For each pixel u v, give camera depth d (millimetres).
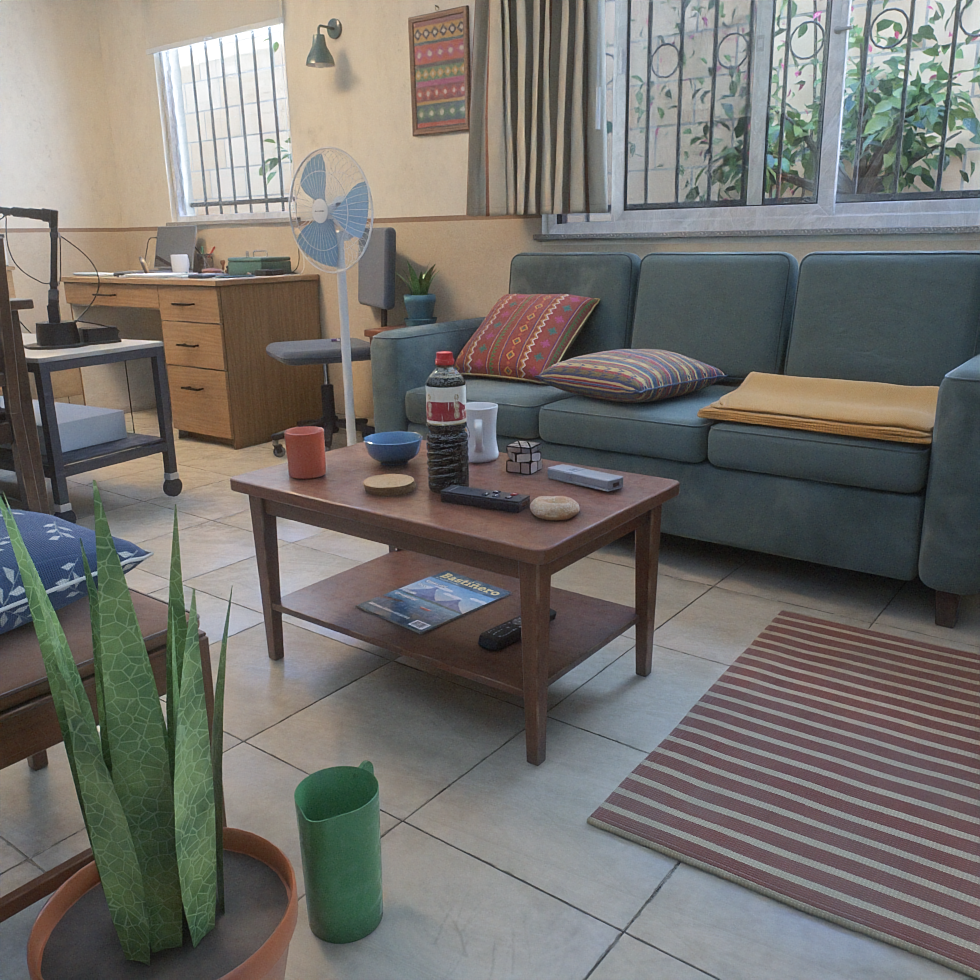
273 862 1006
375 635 1762
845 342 2525
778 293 2652
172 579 880
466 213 3349
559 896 1254
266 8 4000
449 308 3773
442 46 3487
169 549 2701
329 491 1748
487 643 1688
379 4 3639
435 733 1672
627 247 3212
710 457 2289
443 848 1357
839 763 1544
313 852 1126
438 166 3642
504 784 1512
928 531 2009
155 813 849
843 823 1388
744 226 2980
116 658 789
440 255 3738
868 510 2089
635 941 1171
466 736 1660
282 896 961
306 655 1995
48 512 2680
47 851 1367
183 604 879
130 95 4770
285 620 2180
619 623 1795
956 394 1904
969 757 1555
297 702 1793
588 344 3050
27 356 2777
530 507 1575
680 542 2676
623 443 2429
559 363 2639
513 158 3259
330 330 4242
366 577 2065
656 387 2426
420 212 3752
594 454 2518
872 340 2482
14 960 1160
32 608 838
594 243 3289
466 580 2022
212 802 889
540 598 1468
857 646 1973
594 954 1152
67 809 1468
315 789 1213
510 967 1134
